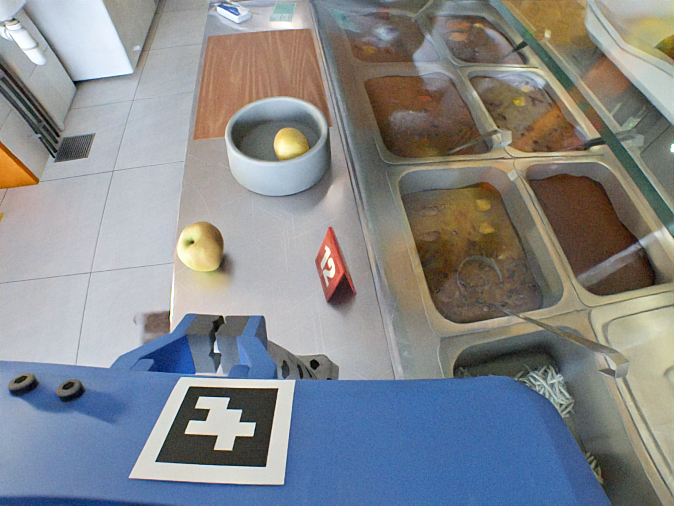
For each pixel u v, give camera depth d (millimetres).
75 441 67
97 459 64
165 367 116
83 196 1626
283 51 830
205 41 851
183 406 78
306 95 743
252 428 73
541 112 802
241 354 120
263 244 555
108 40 1877
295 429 74
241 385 86
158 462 64
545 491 58
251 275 528
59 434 68
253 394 83
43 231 1514
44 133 1721
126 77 2123
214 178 618
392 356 478
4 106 1464
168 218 1582
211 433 71
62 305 1342
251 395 83
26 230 1512
